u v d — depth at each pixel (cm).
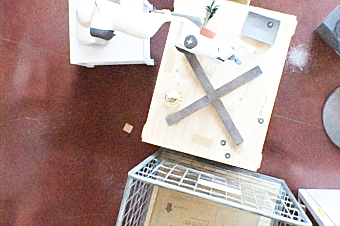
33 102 319.6
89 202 316.4
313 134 296.9
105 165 314.4
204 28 229.3
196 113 245.8
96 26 202.2
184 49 213.7
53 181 319.2
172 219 276.2
